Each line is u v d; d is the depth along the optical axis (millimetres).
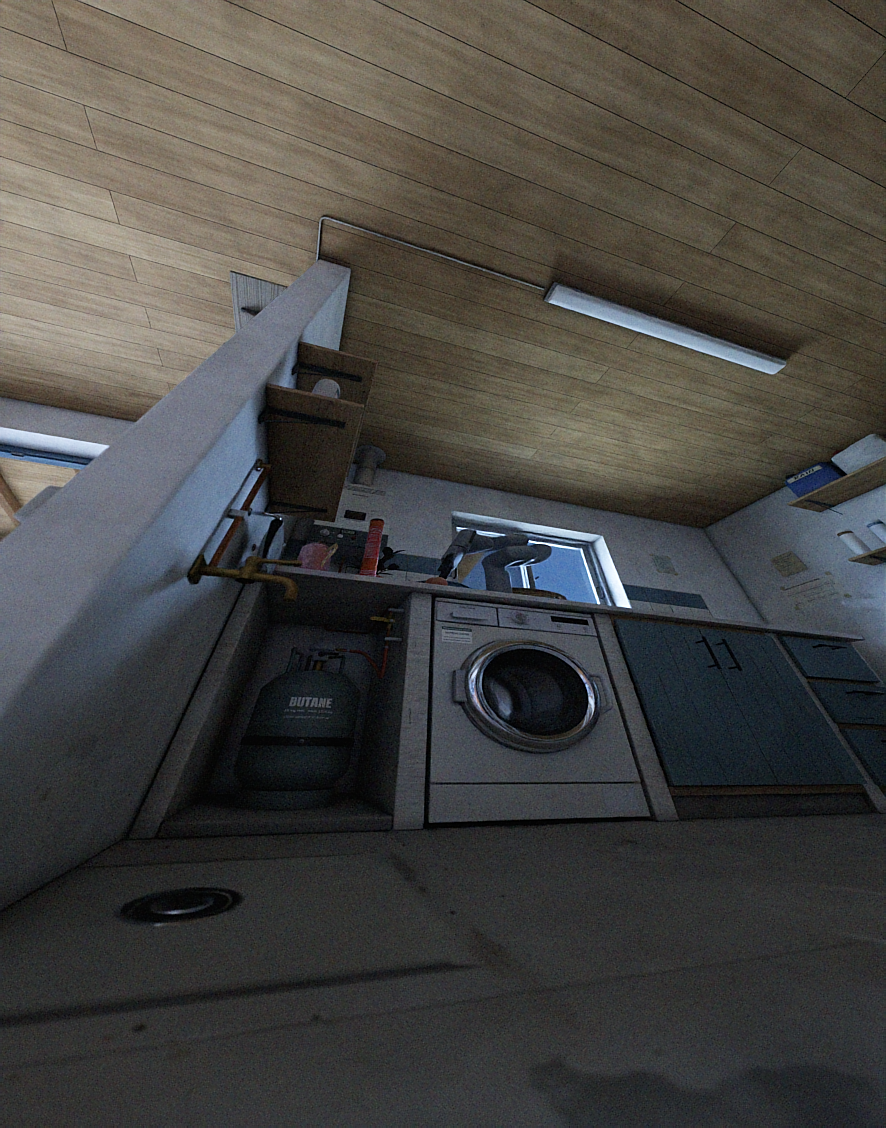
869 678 1651
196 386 727
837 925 420
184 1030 250
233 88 1121
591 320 1708
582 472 2638
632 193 1318
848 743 1397
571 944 369
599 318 1658
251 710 1428
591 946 366
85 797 533
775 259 1488
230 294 1632
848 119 1158
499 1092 208
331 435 955
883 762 1358
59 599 408
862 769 1337
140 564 503
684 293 1603
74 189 1330
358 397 1161
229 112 1163
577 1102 203
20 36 1043
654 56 1058
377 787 1075
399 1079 215
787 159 1238
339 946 350
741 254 1475
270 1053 232
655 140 1203
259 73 1095
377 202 1350
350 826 849
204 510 677
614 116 1159
